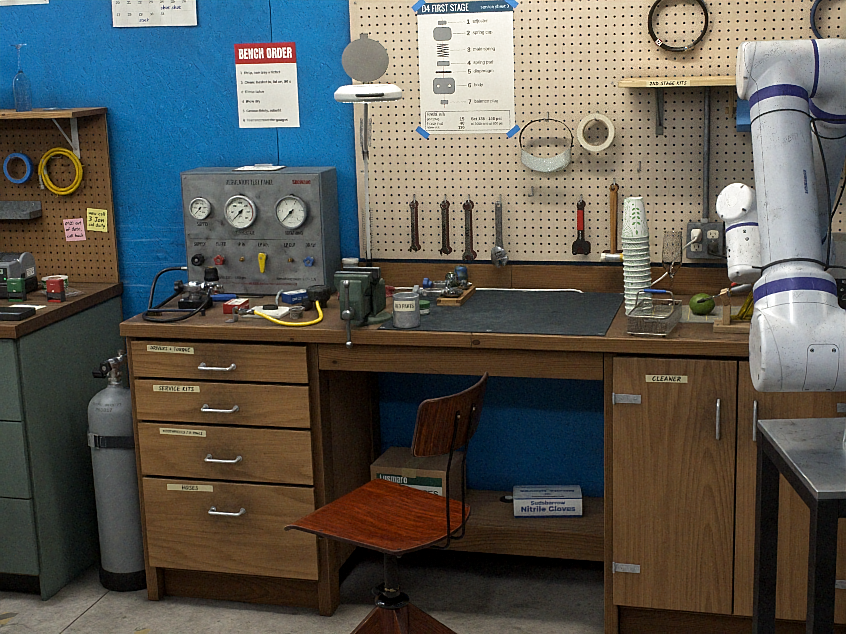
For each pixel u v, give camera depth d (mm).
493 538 3978
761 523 2726
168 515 3933
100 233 4425
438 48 3983
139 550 4105
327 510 3292
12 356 3878
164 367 3825
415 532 3190
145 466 3916
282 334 3691
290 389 3734
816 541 2318
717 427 3394
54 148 4377
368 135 4103
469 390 3069
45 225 4474
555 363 3531
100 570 4159
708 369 3405
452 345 3565
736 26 3745
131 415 4015
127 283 4471
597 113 3897
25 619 3940
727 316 3454
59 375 4104
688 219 3901
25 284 4299
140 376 3854
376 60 3683
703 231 3852
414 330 3604
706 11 3732
